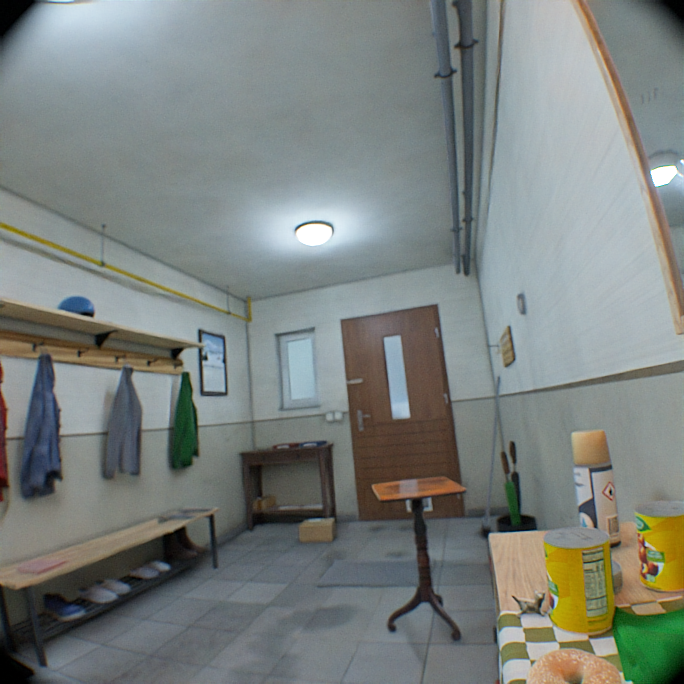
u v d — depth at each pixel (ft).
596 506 2.090
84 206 7.939
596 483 2.104
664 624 1.220
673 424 1.934
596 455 2.127
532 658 1.238
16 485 6.451
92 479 8.077
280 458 13.339
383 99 6.078
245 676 5.237
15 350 6.768
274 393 14.870
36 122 5.432
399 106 6.261
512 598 1.713
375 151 7.385
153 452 9.963
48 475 6.769
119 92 5.242
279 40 4.823
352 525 12.946
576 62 2.375
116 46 4.492
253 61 5.103
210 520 10.089
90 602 6.781
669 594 1.448
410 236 11.302
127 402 8.711
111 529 8.305
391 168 7.977
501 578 1.942
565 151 2.990
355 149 7.272
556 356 4.372
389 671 5.139
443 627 6.157
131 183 7.438
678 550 1.470
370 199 9.101
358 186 8.520
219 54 4.911
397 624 6.435
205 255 11.164
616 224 2.322
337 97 5.950
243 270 12.570
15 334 6.803
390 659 5.431
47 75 4.649
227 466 13.027
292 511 12.989
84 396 8.219
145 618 7.138
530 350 5.906
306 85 5.646
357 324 14.247
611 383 2.798
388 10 4.530
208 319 13.152
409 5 4.475
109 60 4.677
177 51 4.755
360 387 13.911
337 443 13.960
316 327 14.758
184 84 5.317
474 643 5.568
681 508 1.565
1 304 6.093
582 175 2.735
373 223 10.293
